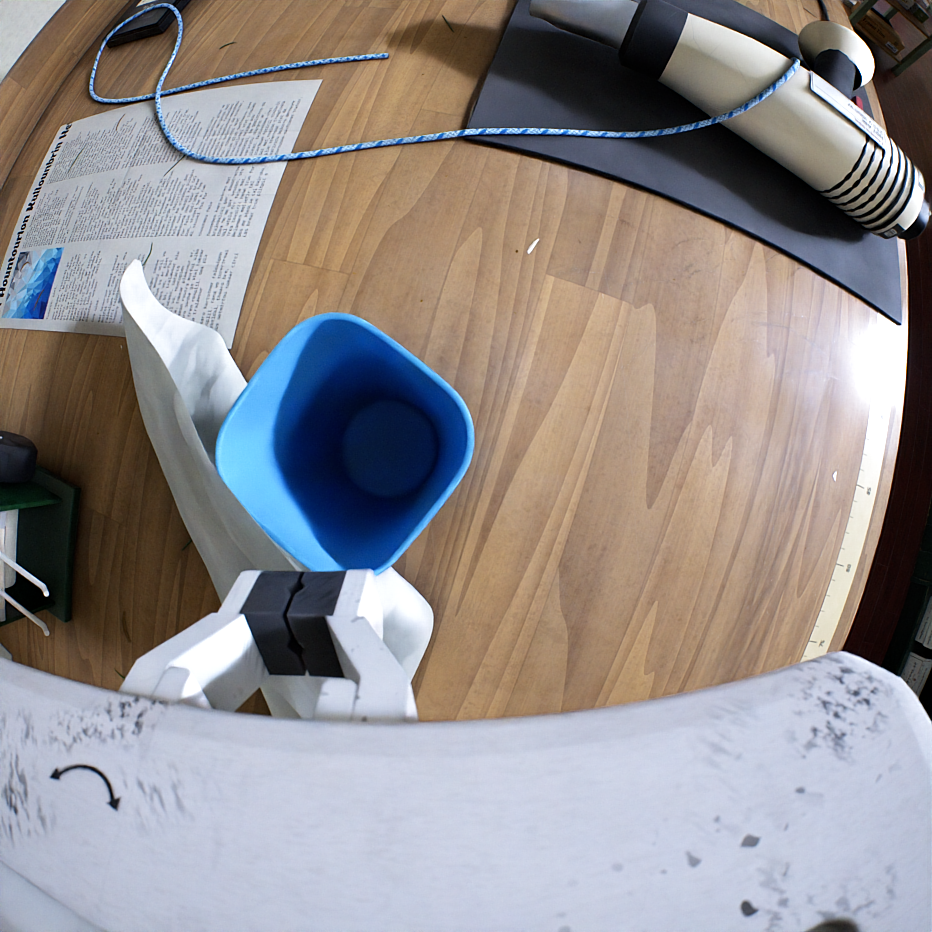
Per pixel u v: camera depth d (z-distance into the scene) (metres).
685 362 0.227
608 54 0.216
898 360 0.226
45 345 0.227
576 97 0.218
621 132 0.215
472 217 0.225
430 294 0.226
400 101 0.222
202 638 0.078
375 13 0.219
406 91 0.222
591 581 0.231
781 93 0.157
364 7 0.219
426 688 0.233
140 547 0.231
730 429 0.228
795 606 0.231
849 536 0.229
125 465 0.229
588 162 0.220
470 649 0.232
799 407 0.227
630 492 0.229
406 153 0.224
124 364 0.227
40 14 0.133
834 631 0.231
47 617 0.233
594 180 0.224
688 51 0.166
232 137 0.222
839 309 0.225
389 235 0.225
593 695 0.233
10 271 0.224
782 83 0.152
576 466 0.229
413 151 0.223
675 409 0.228
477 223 0.225
